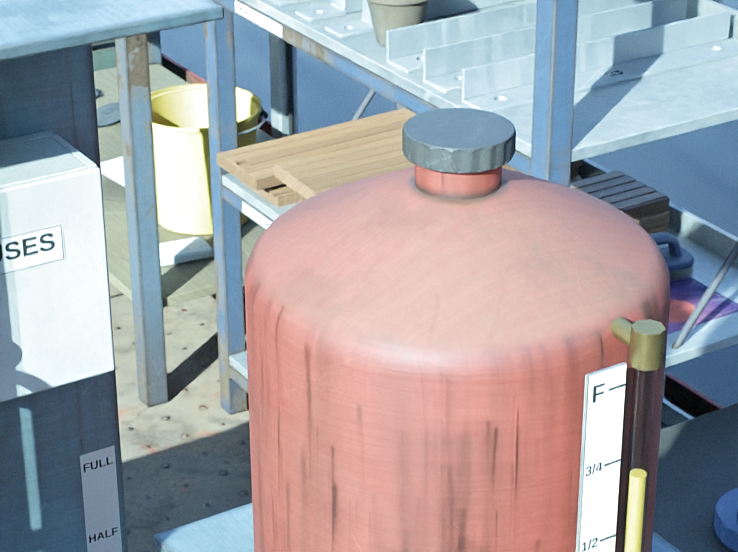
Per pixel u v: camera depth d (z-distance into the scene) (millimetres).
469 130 1265
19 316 1218
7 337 1220
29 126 1263
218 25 3247
